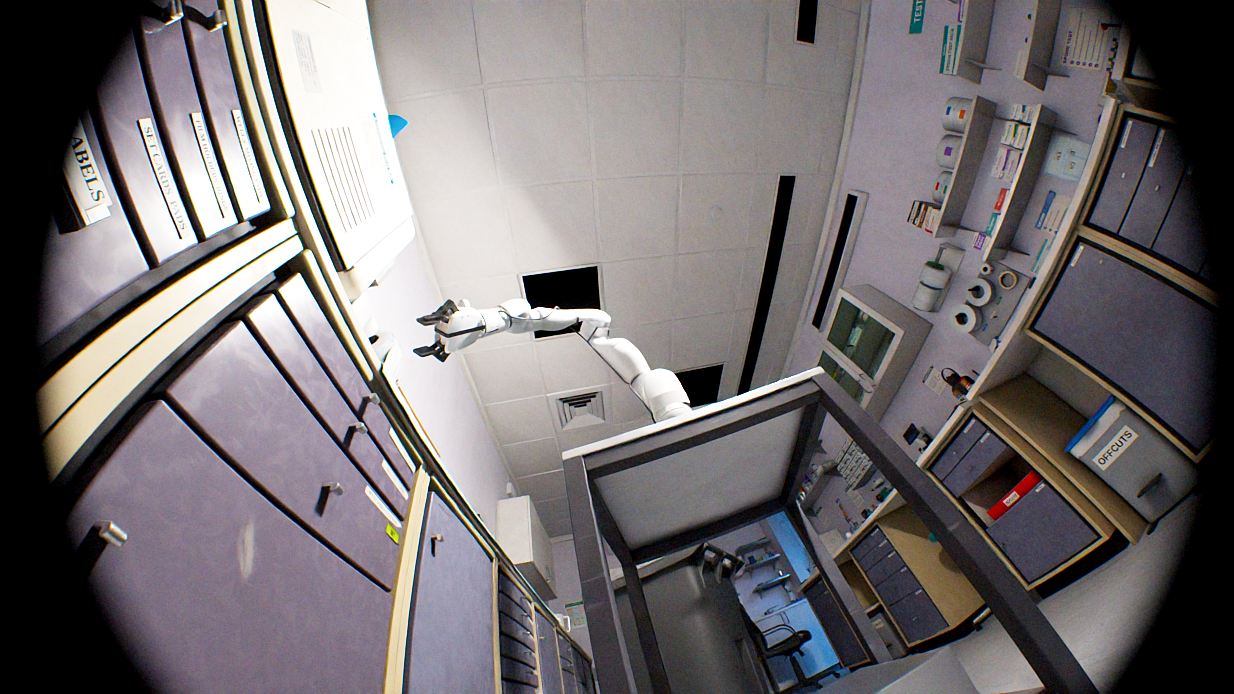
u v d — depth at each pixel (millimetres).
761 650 2692
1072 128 905
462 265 2228
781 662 3040
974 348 1658
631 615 1632
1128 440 677
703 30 1724
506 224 2158
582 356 2924
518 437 3306
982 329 1584
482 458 2695
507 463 3413
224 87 208
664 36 1710
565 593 4038
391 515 465
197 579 149
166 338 175
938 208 1617
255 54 238
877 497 1835
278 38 270
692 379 3406
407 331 1720
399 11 1311
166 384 174
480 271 2286
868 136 2082
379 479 456
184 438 174
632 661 1472
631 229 2386
